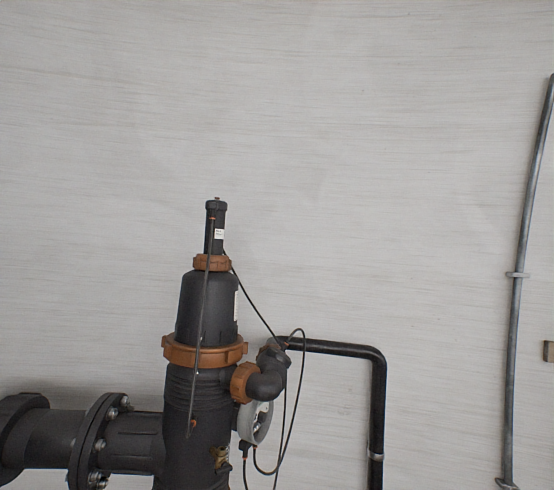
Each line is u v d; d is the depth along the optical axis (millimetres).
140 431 961
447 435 1353
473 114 1308
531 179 1281
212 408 917
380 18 1311
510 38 1296
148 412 1057
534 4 1290
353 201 1337
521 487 1349
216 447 936
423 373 1349
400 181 1326
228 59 1339
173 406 920
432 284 1335
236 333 990
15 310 1411
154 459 941
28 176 1390
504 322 1329
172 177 1365
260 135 1344
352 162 1332
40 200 1391
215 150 1354
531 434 1340
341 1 1315
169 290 1382
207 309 911
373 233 1338
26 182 1391
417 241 1332
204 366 892
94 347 1404
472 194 1317
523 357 1331
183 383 908
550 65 1294
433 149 1318
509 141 1306
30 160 1387
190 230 1370
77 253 1393
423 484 1364
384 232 1336
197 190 1363
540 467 1343
